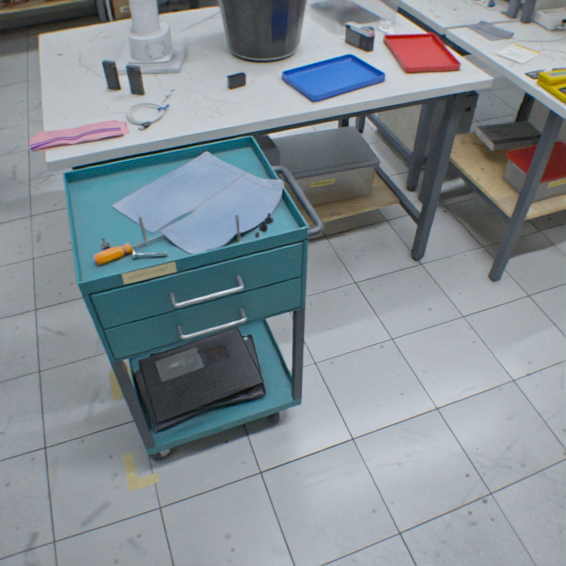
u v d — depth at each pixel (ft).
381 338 6.210
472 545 4.590
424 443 5.288
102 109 4.747
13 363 5.962
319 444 5.284
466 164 6.904
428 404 5.598
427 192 6.373
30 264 7.091
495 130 6.880
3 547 4.556
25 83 10.948
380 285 6.811
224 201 3.868
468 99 8.137
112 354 3.703
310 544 4.620
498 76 11.094
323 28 6.079
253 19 5.017
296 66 5.356
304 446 5.269
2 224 7.685
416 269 7.015
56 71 5.338
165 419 4.890
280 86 5.047
